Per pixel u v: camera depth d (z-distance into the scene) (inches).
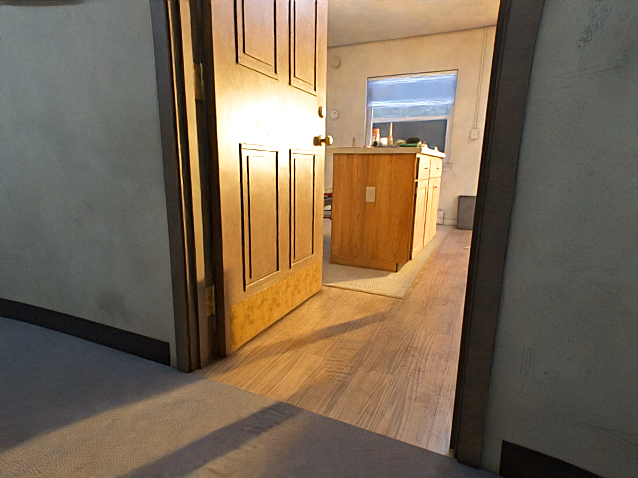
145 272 54.56
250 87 56.48
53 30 52.70
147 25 45.97
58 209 60.42
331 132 216.22
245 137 56.53
